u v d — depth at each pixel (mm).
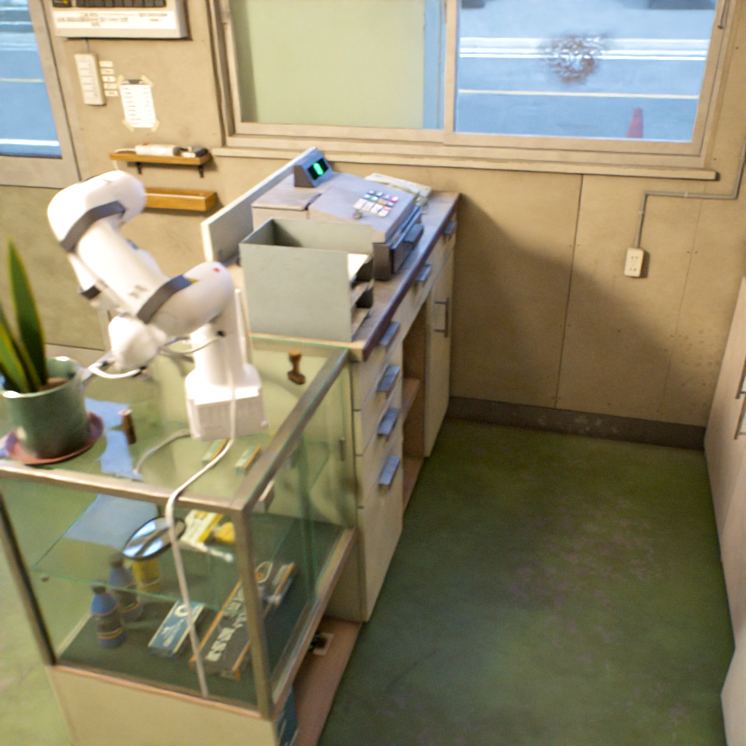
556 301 2648
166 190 2833
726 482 2262
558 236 2533
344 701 1904
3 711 1900
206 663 1468
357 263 1632
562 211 2489
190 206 2734
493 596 2194
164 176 2813
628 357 2679
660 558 2311
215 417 1282
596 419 2828
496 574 2268
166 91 2648
